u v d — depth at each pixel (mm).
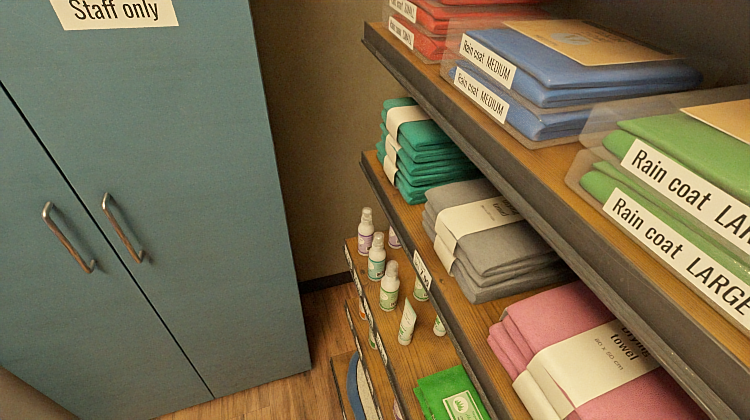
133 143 684
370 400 1318
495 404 462
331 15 1078
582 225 277
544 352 393
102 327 974
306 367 1521
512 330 452
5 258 751
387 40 589
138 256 816
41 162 652
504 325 464
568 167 336
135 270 884
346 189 1552
